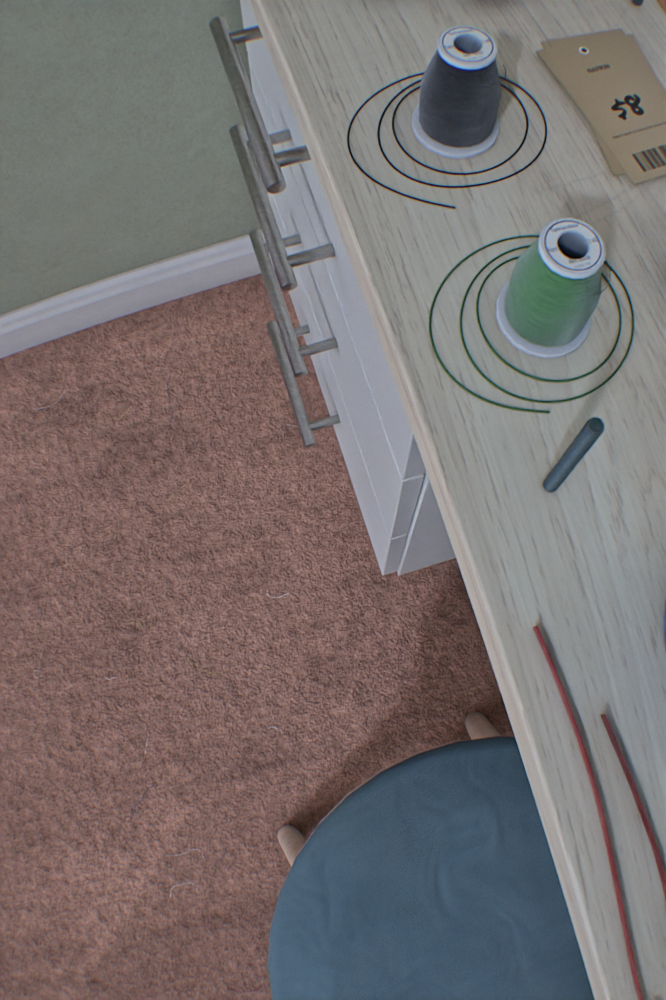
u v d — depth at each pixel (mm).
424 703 1062
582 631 333
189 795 1039
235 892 1010
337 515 1117
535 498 345
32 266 1021
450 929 565
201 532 1114
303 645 1080
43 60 706
